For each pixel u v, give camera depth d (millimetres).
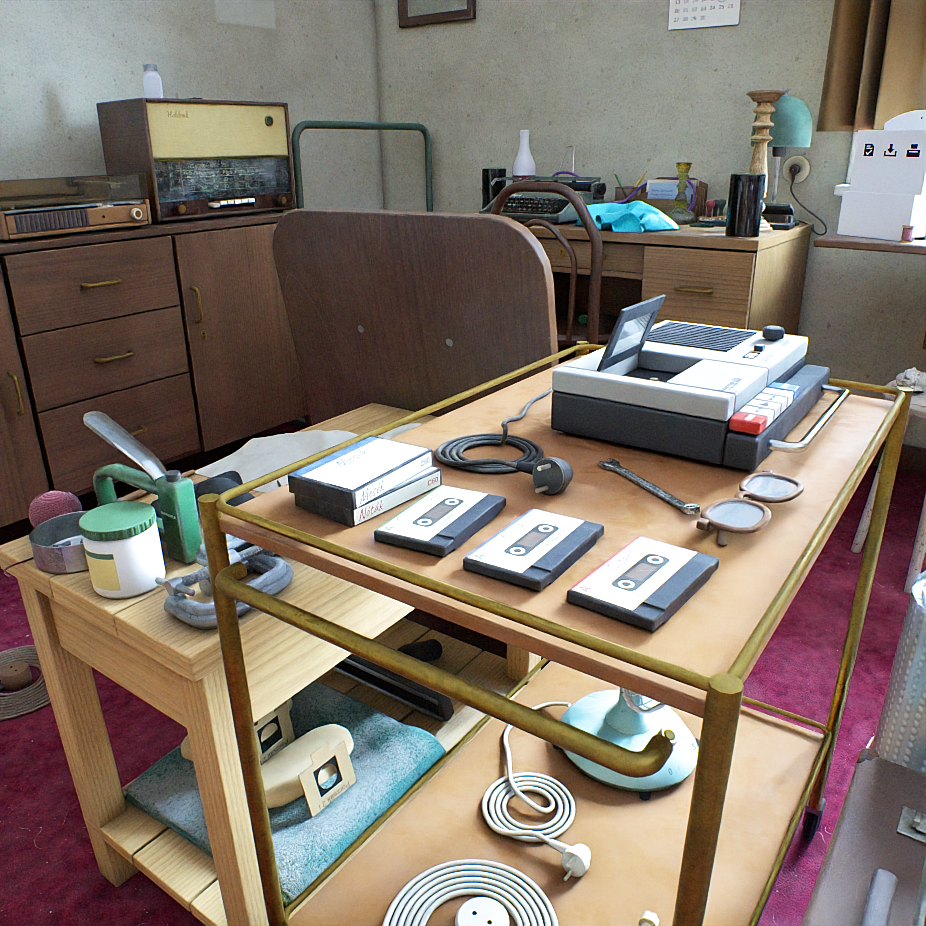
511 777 1009
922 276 2304
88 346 1949
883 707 957
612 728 1046
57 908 1067
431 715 1258
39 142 2179
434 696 1224
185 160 2178
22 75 2100
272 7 2715
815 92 2313
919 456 2462
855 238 1919
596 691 1190
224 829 812
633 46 2579
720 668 441
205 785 804
